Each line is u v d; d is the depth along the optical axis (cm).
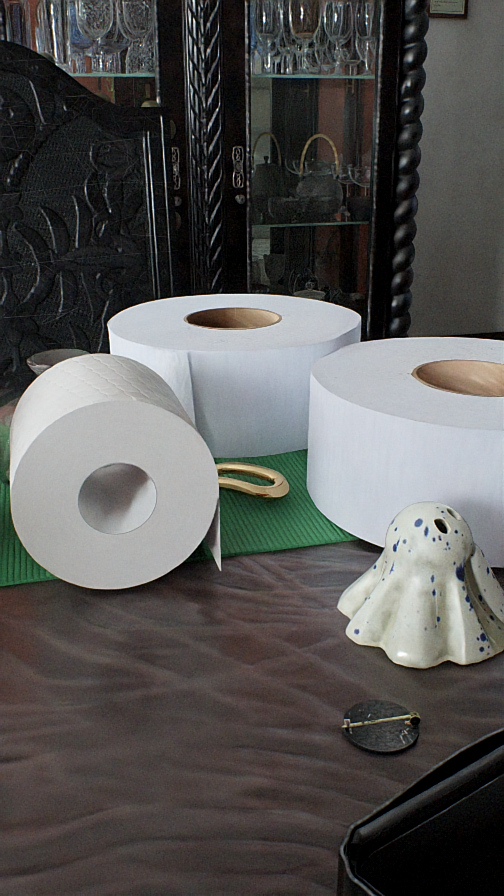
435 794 18.9
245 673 41.4
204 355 64.1
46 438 43.9
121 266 104.6
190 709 38.8
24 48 95.3
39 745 36.6
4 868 30.4
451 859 20.1
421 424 48.6
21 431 47.4
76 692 40.0
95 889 29.6
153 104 101.8
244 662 42.2
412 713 37.3
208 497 47.9
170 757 35.9
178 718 38.3
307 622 45.6
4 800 33.6
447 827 19.5
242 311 78.7
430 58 344.7
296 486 62.0
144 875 30.2
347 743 36.7
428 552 42.1
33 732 37.4
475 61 350.1
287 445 68.0
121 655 42.8
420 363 60.6
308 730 37.5
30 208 99.5
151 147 102.2
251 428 66.4
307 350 65.8
